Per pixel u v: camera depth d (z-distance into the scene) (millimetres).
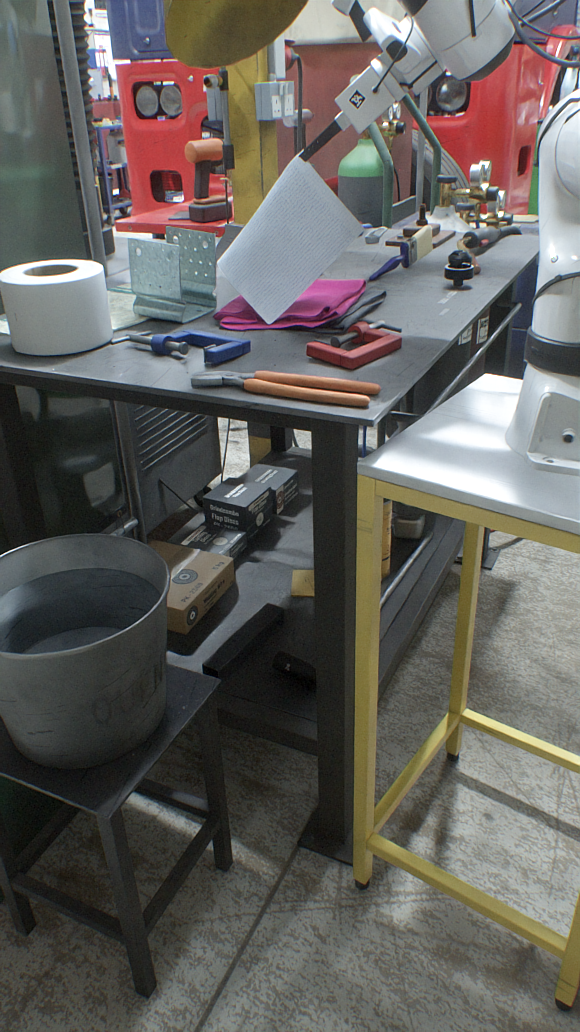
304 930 1286
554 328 877
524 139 4033
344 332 1230
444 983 1205
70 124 1851
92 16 10650
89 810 993
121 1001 1197
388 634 1566
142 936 1139
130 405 2003
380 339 1128
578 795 1504
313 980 1215
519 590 2094
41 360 1158
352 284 1377
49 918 1320
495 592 2090
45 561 1148
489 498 864
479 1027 1148
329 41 2968
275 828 1462
